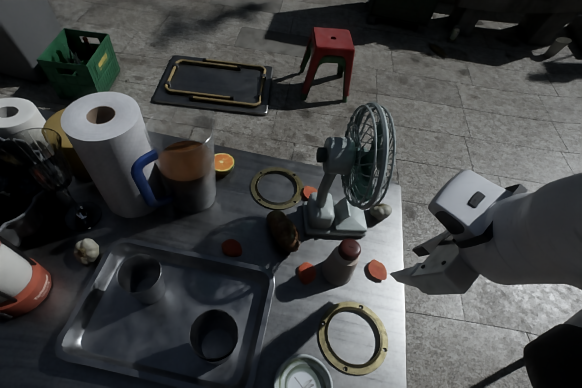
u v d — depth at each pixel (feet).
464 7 8.842
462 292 1.216
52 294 1.969
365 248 2.332
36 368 1.754
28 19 6.251
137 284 2.011
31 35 6.336
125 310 1.950
